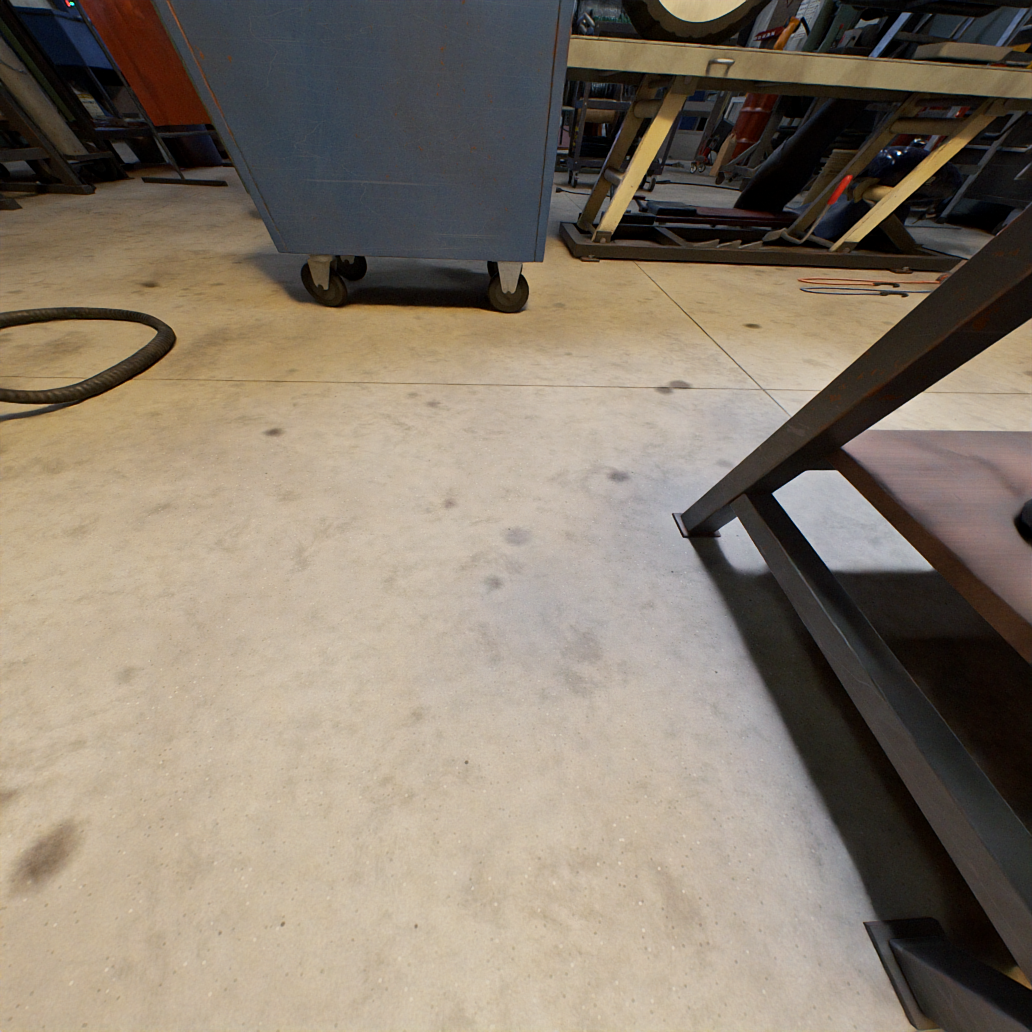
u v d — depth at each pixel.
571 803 0.303
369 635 0.393
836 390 0.285
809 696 0.369
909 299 1.300
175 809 0.291
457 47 0.587
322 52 0.587
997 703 0.372
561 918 0.260
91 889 0.260
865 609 0.439
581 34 3.406
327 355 0.827
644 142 1.198
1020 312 0.204
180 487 0.530
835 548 0.502
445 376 0.784
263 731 0.329
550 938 0.253
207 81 0.612
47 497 0.506
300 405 0.686
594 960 0.247
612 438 0.655
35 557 0.441
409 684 0.361
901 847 0.293
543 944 0.251
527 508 0.530
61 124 1.954
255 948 0.245
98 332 0.858
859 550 0.502
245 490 0.531
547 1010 0.233
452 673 0.370
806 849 0.290
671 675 0.377
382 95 0.632
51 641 0.375
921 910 0.270
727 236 1.789
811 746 0.339
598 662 0.383
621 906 0.265
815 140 1.634
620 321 1.042
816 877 0.279
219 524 0.487
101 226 1.529
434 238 0.837
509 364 0.834
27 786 0.296
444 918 0.257
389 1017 0.228
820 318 1.128
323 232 0.820
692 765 0.325
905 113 1.383
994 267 0.196
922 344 0.228
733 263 1.545
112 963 0.238
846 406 0.277
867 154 1.490
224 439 0.608
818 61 1.006
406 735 0.331
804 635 0.413
